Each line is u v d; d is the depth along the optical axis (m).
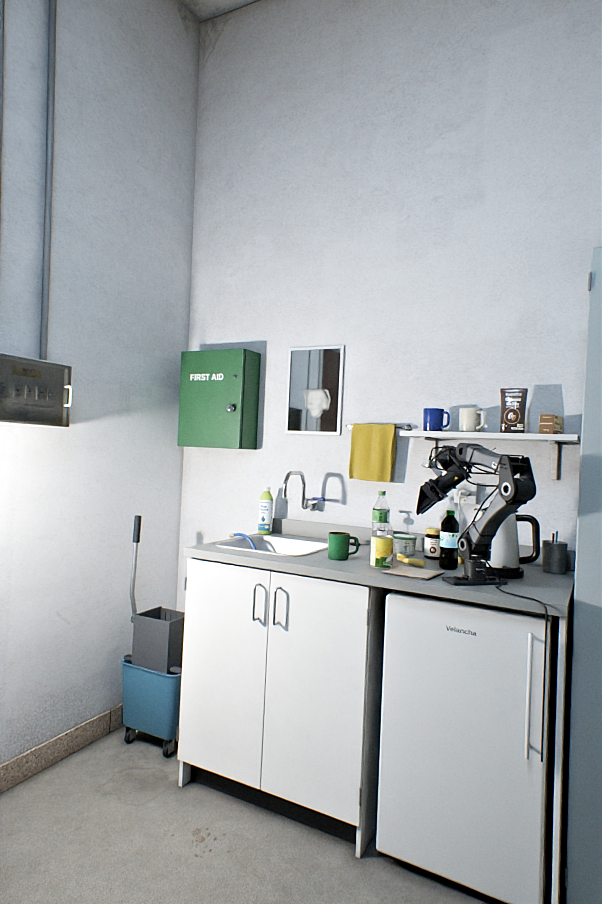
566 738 1.829
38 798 2.100
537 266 2.181
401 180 2.435
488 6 2.287
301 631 1.952
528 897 1.630
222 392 2.660
